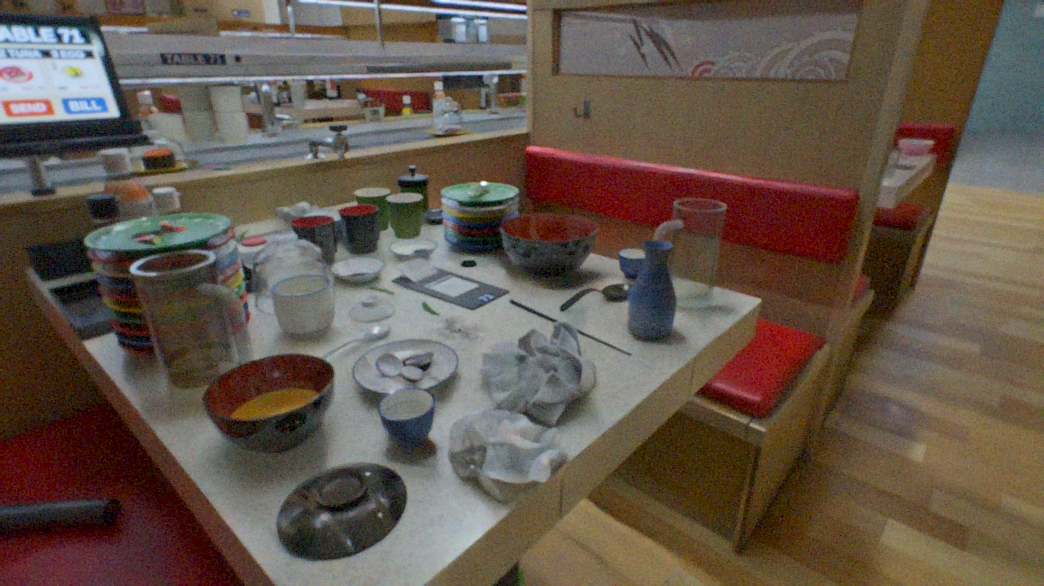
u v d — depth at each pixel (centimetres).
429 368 64.3
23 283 96.9
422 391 54.3
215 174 115.8
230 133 141.7
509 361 63.8
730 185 138.6
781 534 130.2
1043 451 158.4
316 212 111.5
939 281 275.9
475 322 77.5
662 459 133.8
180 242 64.6
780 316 145.5
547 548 126.2
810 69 126.8
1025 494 142.9
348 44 166.1
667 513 135.9
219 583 70.8
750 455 114.8
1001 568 122.5
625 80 155.7
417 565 40.6
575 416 57.3
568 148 175.8
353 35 505.9
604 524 132.6
